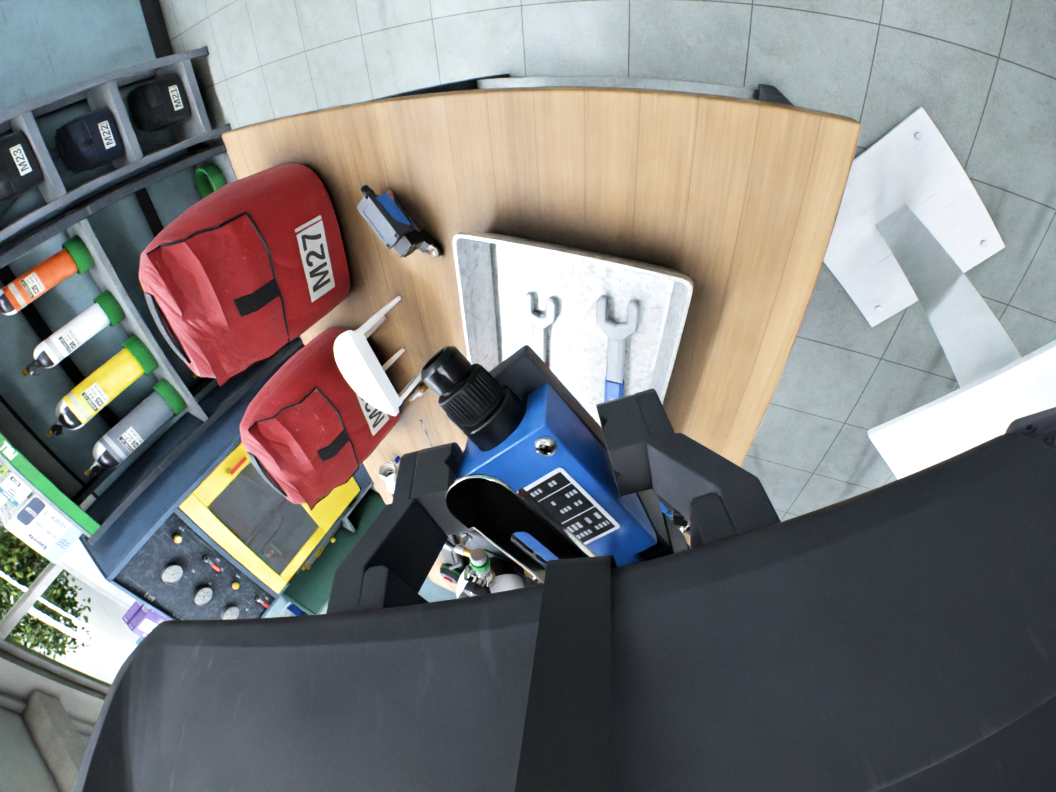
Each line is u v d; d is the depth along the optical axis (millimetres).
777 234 329
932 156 736
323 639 63
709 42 828
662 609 54
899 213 838
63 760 1060
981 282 844
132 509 1619
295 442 575
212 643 67
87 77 1123
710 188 330
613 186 367
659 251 390
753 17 745
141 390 1831
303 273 504
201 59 1400
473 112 369
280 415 561
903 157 775
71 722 1311
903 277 952
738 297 383
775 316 378
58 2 860
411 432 829
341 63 1228
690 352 448
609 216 388
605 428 94
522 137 369
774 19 728
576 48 964
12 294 1020
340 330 680
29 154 914
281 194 442
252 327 468
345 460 671
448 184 435
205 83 1488
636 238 391
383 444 924
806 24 703
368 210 448
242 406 2123
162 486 1724
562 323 493
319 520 2634
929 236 697
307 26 1161
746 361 424
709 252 368
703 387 470
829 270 1061
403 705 52
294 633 66
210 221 382
